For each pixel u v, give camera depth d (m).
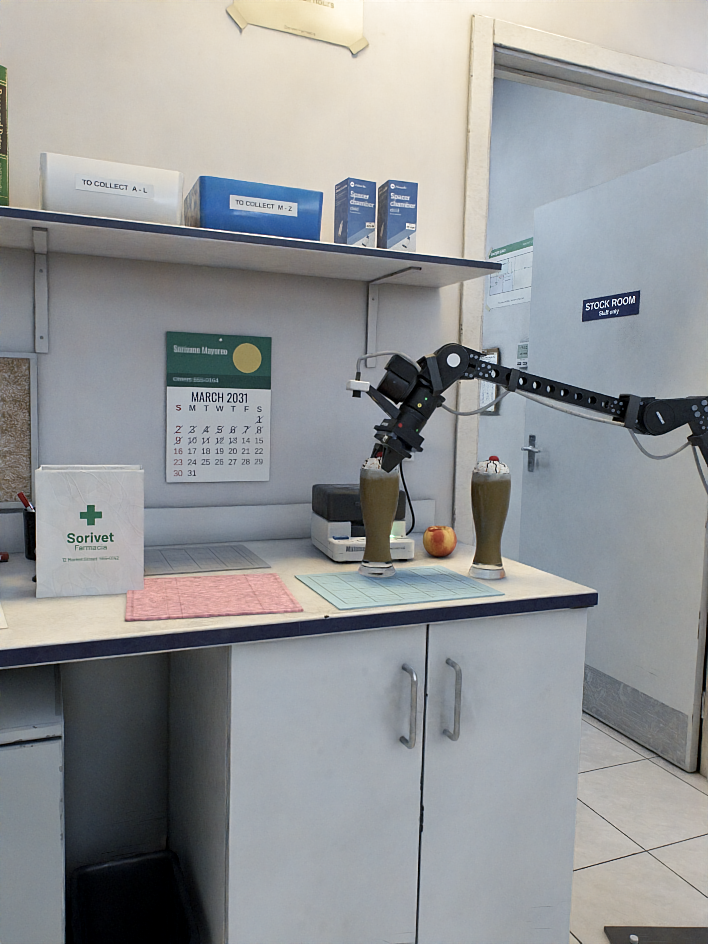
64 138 1.435
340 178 1.657
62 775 0.989
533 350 3.187
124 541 1.174
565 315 2.989
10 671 1.150
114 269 1.492
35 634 0.966
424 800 1.201
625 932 1.679
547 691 1.278
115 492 1.163
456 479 1.831
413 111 1.709
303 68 1.602
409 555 1.460
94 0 1.433
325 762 1.126
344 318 1.691
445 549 1.497
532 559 3.208
